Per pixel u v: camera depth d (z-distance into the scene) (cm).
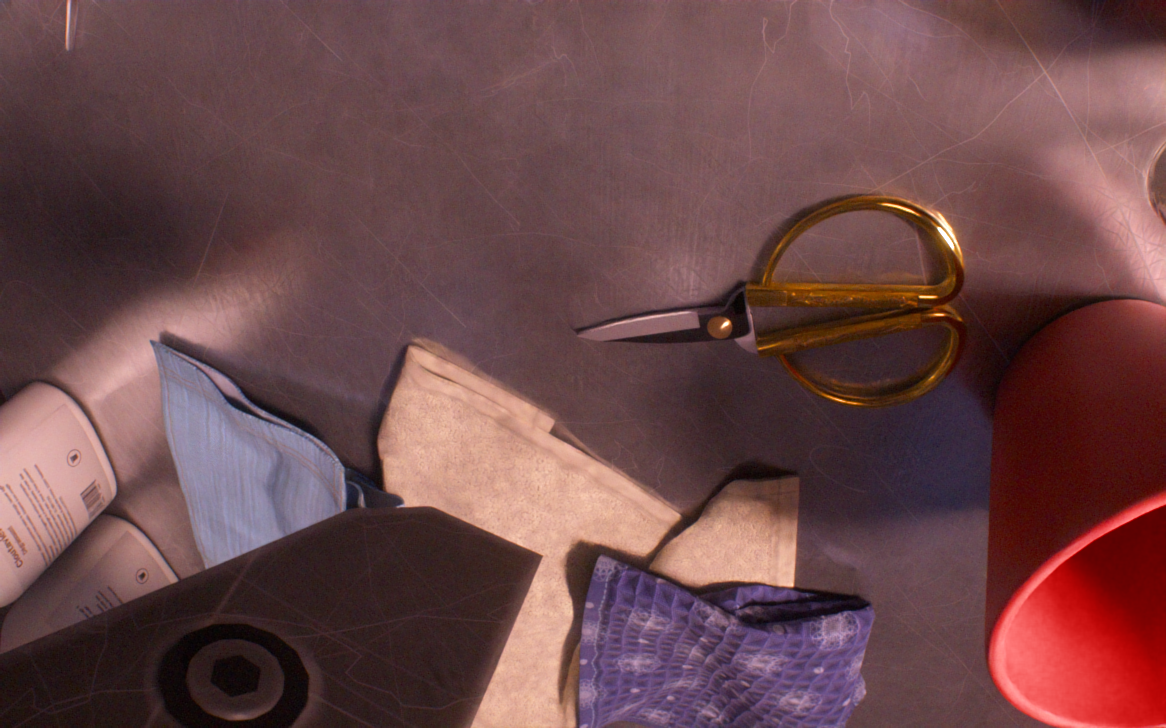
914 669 30.8
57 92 25.5
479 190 23.1
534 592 31.0
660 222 22.0
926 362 22.1
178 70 23.4
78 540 42.8
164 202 27.2
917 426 23.5
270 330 29.6
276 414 32.7
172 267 29.2
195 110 24.2
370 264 26.0
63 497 37.1
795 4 17.3
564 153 21.6
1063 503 13.8
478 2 19.5
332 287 27.2
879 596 28.6
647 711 38.2
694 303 23.3
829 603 28.4
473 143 22.2
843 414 24.1
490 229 23.8
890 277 20.9
